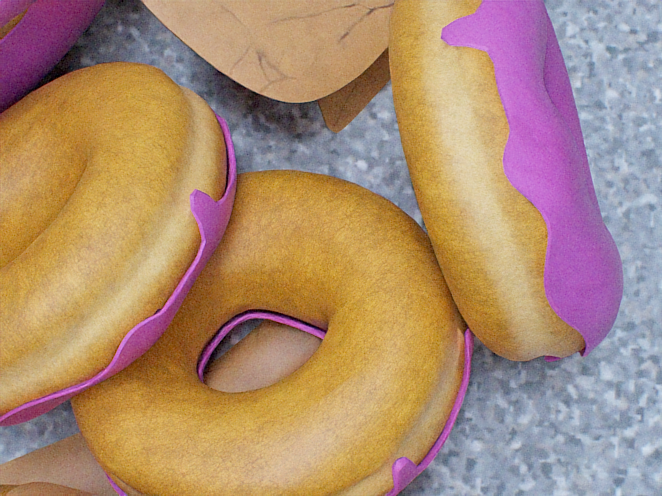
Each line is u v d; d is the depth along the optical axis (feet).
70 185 1.294
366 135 1.419
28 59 1.336
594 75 1.426
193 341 1.284
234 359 1.359
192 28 1.275
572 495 1.343
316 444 1.146
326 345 1.206
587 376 1.365
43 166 1.286
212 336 1.318
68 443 1.360
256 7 1.294
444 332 1.195
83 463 1.352
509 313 1.130
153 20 1.449
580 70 1.427
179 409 1.190
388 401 1.157
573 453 1.351
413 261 1.218
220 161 1.210
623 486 1.344
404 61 1.121
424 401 1.171
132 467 1.184
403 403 1.160
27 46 1.323
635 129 1.414
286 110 1.426
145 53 1.442
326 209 1.259
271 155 1.417
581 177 1.116
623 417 1.357
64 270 1.112
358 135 1.419
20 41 1.317
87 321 1.123
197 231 1.160
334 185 1.279
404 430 1.162
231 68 1.281
